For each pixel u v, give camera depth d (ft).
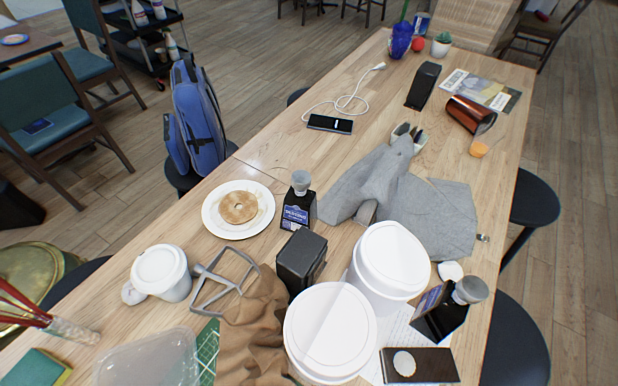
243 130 7.721
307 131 2.985
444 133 3.069
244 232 2.111
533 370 2.457
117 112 7.966
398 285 1.415
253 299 1.711
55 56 4.379
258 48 10.819
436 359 1.573
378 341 1.740
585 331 4.808
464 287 1.377
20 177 6.342
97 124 5.545
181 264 1.603
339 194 2.447
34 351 1.561
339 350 1.205
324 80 3.650
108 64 6.751
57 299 2.648
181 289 1.704
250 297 1.717
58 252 3.589
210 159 3.325
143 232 2.142
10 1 12.593
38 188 6.178
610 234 6.094
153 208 5.980
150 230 2.155
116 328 1.720
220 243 2.113
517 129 3.175
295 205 1.920
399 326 1.800
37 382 1.474
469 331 1.801
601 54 11.897
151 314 1.779
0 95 4.041
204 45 10.773
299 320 1.341
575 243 5.909
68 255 3.871
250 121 7.982
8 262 3.359
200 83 2.984
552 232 6.059
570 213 6.409
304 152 2.779
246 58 10.277
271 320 1.768
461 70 3.954
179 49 9.248
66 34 10.826
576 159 7.592
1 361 1.588
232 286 1.865
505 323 2.700
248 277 1.958
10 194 4.977
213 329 1.732
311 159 2.722
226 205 2.242
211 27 11.822
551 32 9.579
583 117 8.868
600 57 11.706
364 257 1.503
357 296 1.354
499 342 2.593
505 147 2.967
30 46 5.176
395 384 1.598
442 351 1.599
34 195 6.051
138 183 6.389
